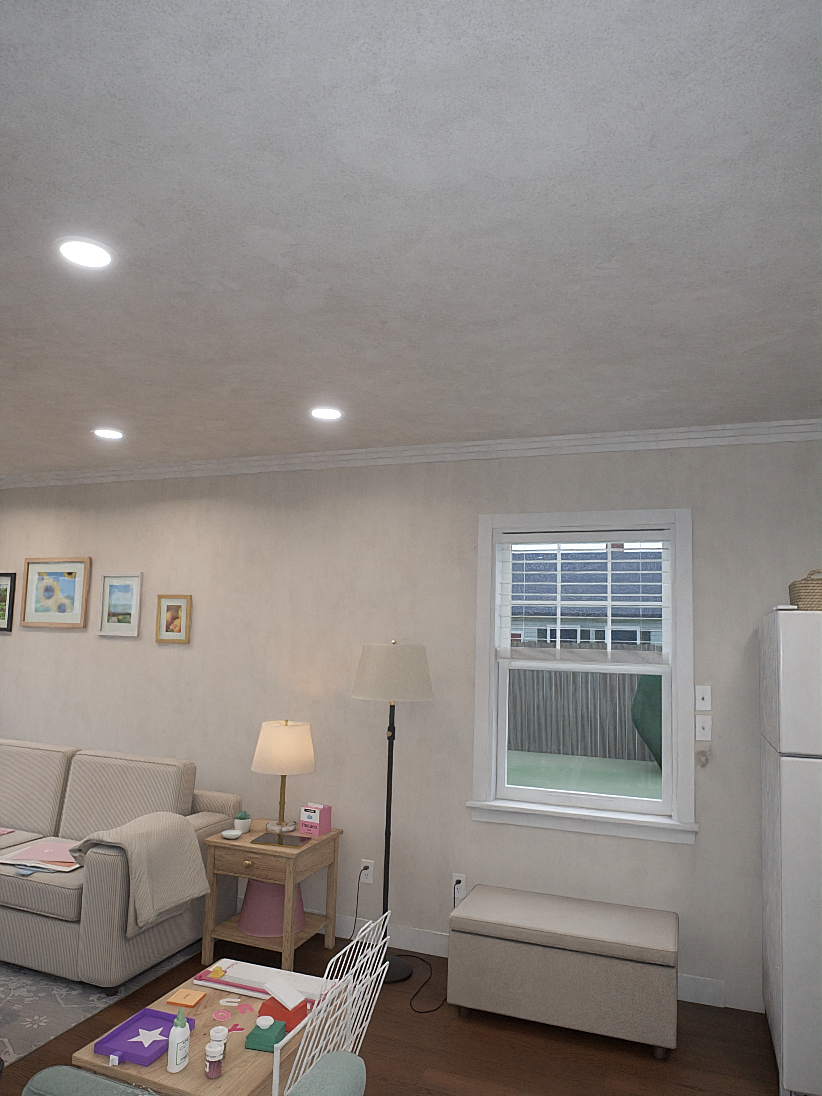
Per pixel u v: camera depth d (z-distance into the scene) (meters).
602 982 2.799
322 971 3.395
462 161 1.609
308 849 3.408
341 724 3.964
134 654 4.513
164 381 3.077
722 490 3.426
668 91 1.378
